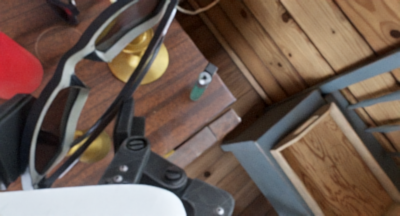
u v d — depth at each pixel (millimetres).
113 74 274
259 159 722
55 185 236
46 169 113
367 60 595
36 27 265
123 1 98
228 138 1060
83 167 245
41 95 94
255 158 749
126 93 116
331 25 619
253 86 1143
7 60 198
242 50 1053
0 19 258
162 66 285
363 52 591
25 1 269
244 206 1009
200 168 1000
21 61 216
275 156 597
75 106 137
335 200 616
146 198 57
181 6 1156
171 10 109
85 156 218
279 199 805
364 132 697
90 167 247
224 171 1022
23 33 261
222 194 80
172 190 77
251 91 1142
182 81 293
